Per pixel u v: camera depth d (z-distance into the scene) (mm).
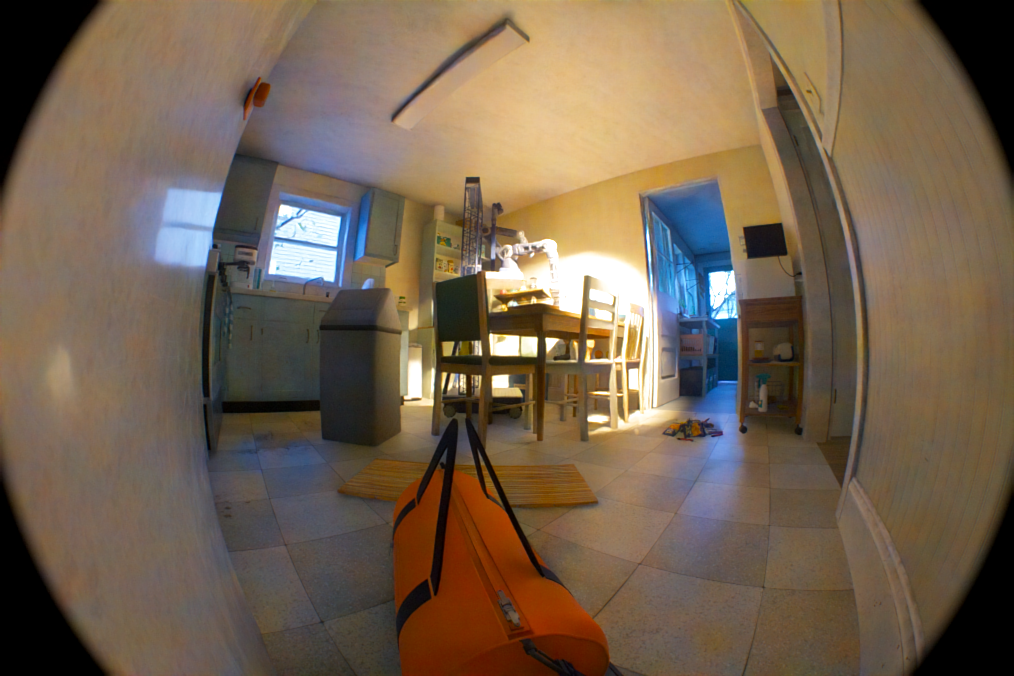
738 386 2160
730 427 1767
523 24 1243
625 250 2883
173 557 64
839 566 314
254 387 1846
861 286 494
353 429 1484
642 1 963
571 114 2064
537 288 3381
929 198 134
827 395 1127
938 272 150
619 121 2081
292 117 1779
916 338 234
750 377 2062
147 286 79
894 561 139
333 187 2834
